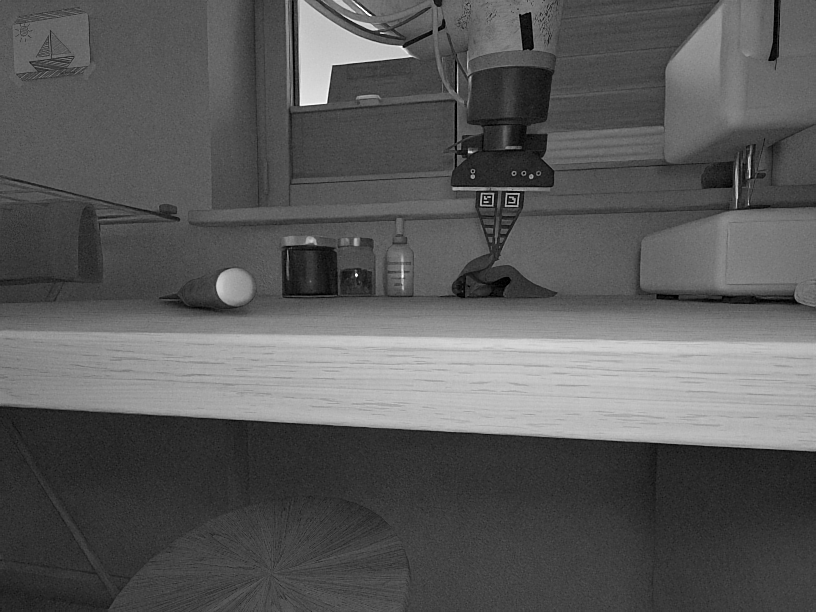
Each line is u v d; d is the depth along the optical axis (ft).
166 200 2.618
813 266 0.917
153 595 1.162
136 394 0.387
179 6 2.533
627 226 2.156
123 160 2.658
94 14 2.640
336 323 0.479
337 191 2.936
